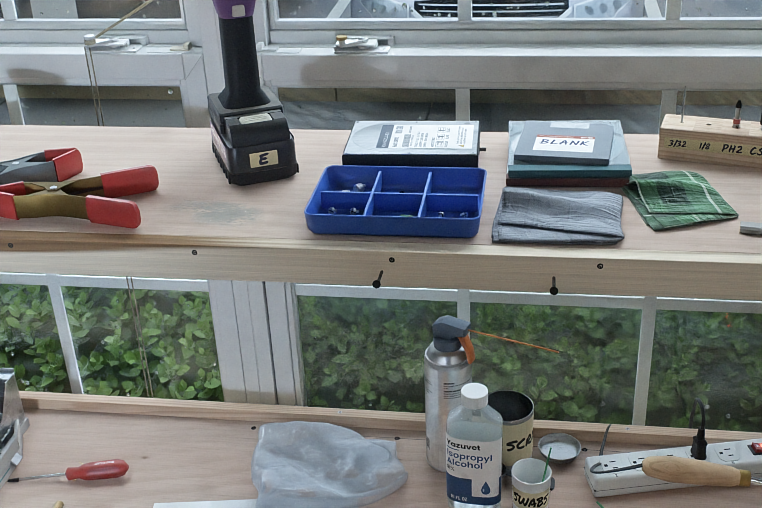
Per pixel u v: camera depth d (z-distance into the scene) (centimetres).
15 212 104.8
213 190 109.8
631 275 93.3
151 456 149.6
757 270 91.2
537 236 96.0
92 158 119.2
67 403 159.8
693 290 93.1
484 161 113.5
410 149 111.0
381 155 110.3
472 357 136.1
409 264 96.2
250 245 98.1
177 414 157.6
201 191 109.7
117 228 102.6
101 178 107.6
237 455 149.0
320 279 98.4
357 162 110.9
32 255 102.1
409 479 142.8
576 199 102.5
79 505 141.0
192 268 100.0
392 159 110.3
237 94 111.7
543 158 107.4
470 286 96.3
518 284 95.5
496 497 134.3
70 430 156.0
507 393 146.0
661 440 146.5
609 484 136.8
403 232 97.6
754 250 93.0
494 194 105.9
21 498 142.8
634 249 94.2
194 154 119.0
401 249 96.1
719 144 108.9
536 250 94.8
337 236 99.0
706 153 109.9
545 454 145.1
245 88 111.6
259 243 98.4
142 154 119.7
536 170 105.8
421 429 152.0
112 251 100.5
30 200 104.3
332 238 98.7
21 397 160.9
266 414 155.0
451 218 96.0
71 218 105.1
